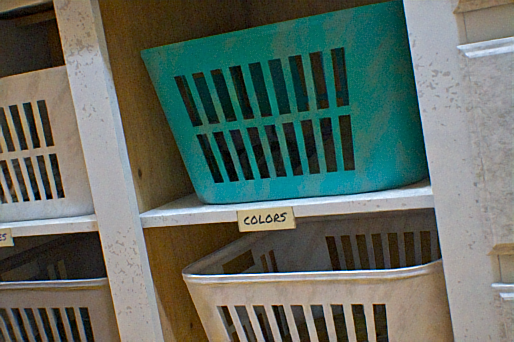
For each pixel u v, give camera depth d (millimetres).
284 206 1196
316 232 1652
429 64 1028
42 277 1817
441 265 1149
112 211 1306
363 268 1695
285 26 1148
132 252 1302
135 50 1380
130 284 1316
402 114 1148
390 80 1127
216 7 1608
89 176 1315
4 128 1758
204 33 1563
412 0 1023
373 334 1186
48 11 1833
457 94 1018
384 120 1142
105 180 1301
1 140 1458
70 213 1440
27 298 1485
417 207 1102
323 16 1119
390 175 1166
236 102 1222
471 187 1031
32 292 1474
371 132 1147
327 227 1642
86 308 1898
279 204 1211
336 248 1715
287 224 1161
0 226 1486
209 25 1581
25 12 1838
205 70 1228
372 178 1167
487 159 995
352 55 1120
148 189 1375
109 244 1321
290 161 1216
